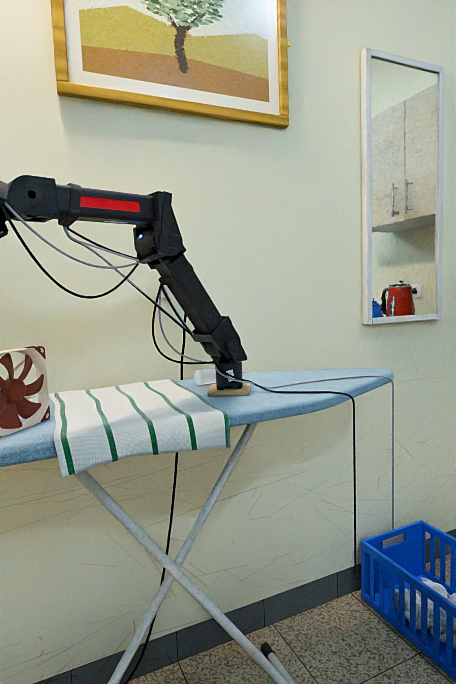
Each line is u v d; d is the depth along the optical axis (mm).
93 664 1233
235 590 1410
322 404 931
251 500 1410
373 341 1574
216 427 807
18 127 1057
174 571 972
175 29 1184
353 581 1620
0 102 1038
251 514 1414
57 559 1171
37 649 1166
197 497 1329
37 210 679
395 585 1639
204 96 1232
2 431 740
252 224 1338
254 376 1194
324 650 1364
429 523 1769
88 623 1218
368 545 1532
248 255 1340
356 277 1521
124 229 1180
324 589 1565
